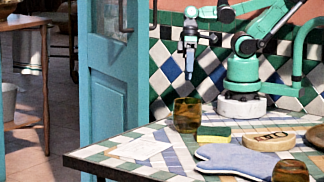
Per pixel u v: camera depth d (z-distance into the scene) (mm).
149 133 2084
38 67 4226
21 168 4012
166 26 2607
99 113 2734
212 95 2548
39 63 4211
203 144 1998
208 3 2498
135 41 2439
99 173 1847
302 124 2183
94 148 1956
